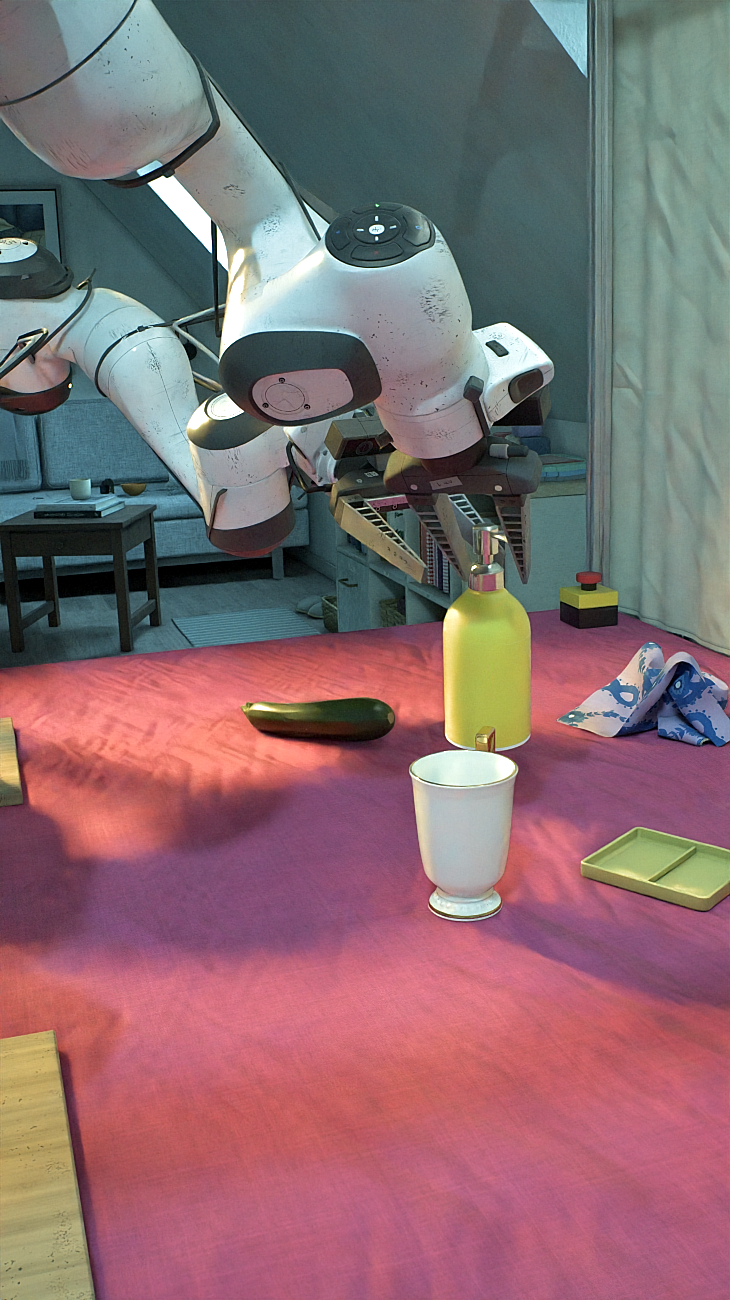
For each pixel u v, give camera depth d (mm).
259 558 6595
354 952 952
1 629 5187
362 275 790
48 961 952
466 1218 659
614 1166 696
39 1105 747
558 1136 725
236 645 1897
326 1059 812
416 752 1395
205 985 910
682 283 1754
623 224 1886
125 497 5817
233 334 845
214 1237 651
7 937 992
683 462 1810
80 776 1354
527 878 1069
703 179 1682
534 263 2821
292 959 945
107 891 1071
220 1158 716
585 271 2651
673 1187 677
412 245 793
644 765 1329
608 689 1514
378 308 806
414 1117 748
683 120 1701
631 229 1870
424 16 2286
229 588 5853
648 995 875
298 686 1668
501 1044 822
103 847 1163
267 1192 685
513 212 2687
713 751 1364
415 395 869
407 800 1255
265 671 1747
